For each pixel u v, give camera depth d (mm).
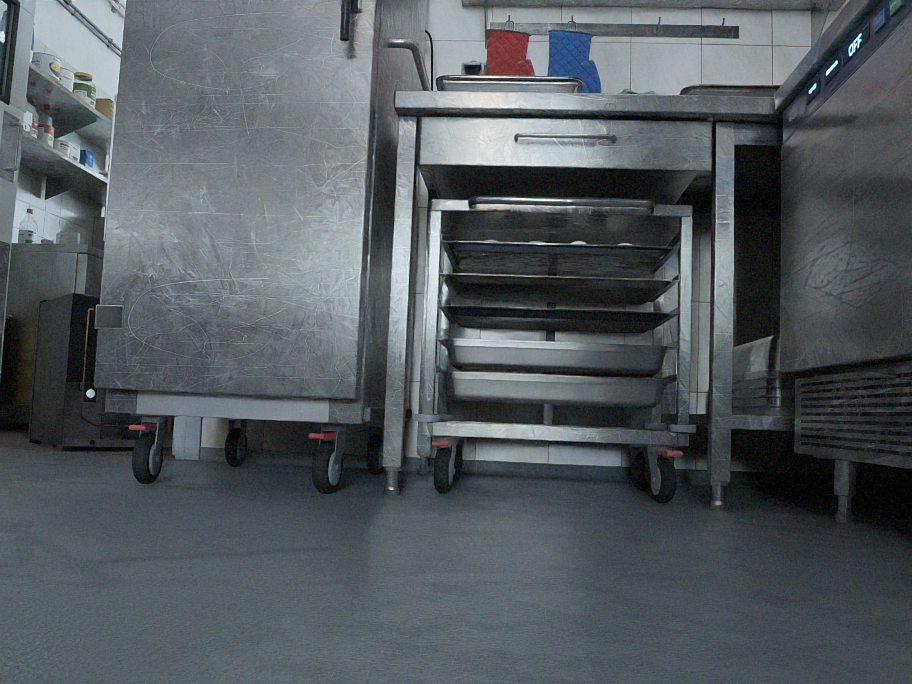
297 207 1633
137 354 1636
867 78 1231
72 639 606
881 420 1217
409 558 1010
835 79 1375
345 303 1610
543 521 1410
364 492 1766
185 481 1825
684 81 2447
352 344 1602
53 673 528
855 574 1003
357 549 1058
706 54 2449
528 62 2438
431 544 1122
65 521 1168
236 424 2465
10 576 800
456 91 1745
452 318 2114
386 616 723
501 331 2428
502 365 1864
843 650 660
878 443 1223
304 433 2448
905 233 1096
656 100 1710
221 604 737
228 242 1639
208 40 1678
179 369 1626
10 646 579
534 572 953
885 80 1168
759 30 2443
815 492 2199
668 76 2452
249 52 1668
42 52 4427
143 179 1665
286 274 1624
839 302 1323
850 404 1334
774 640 687
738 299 2384
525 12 2501
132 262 1652
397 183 1784
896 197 1126
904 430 1142
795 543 1251
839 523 1522
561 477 2370
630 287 1857
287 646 619
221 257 1638
